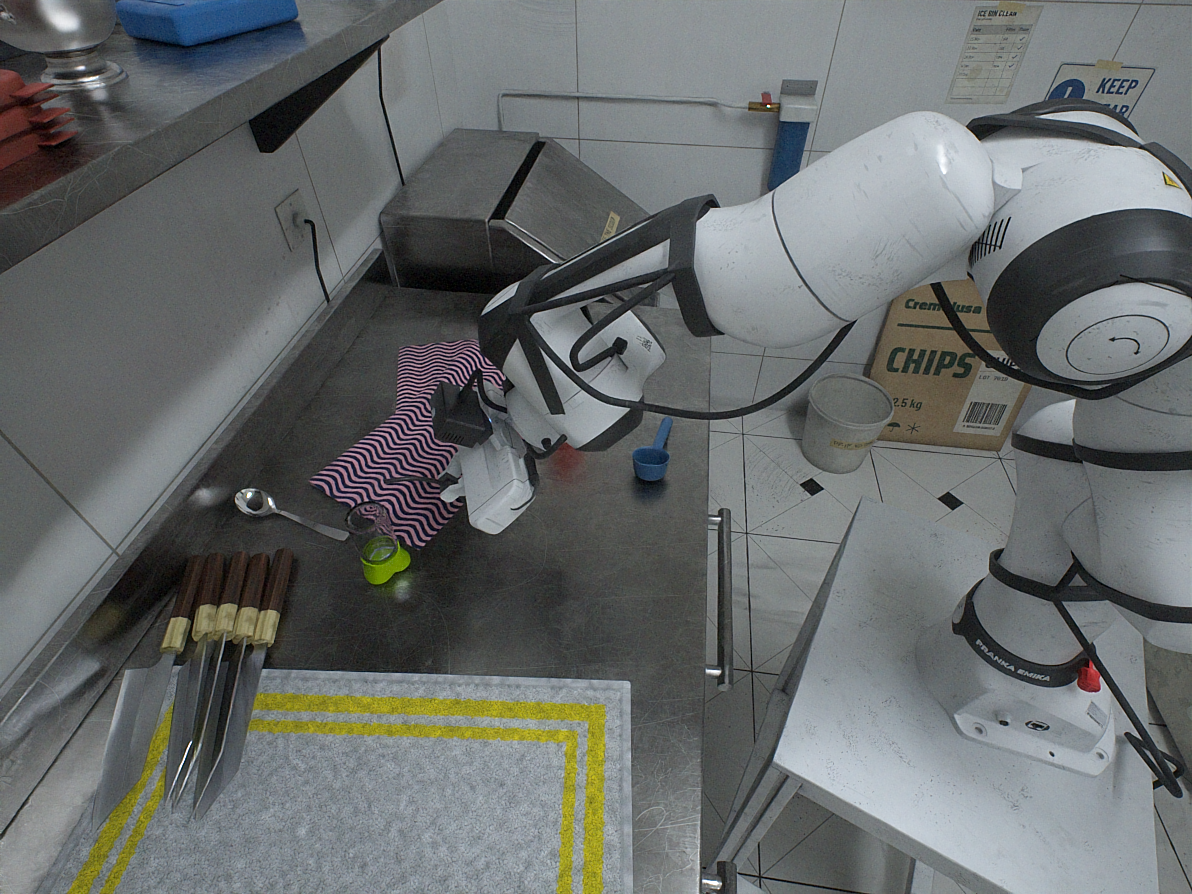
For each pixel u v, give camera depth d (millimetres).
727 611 892
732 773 1451
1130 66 1469
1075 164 347
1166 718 1490
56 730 657
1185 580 471
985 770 715
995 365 459
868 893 1287
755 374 2254
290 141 1014
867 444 2012
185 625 753
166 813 620
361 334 1214
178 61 573
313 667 732
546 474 952
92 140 427
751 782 1311
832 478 2111
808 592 1795
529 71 1654
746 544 1915
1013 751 725
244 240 929
